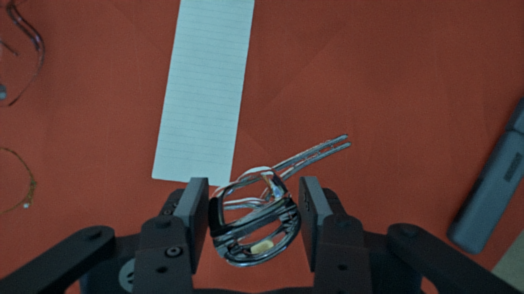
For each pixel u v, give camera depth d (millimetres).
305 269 308
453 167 325
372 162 322
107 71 320
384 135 325
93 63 321
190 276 76
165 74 323
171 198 135
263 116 322
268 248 129
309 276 308
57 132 312
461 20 342
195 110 319
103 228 104
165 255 83
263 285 305
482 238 297
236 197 313
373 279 105
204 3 331
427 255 93
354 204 317
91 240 97
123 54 323
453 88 334
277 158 318
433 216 319
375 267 104
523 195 325
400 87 331
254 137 320
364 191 319
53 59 319
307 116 324
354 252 85
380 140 325
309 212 124
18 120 312
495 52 340
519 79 338
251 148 318
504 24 344
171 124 317
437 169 324
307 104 325
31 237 301
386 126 326
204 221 139
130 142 314
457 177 324
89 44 323
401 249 99
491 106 333
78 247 94
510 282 1068
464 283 82
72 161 310
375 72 332
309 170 319
